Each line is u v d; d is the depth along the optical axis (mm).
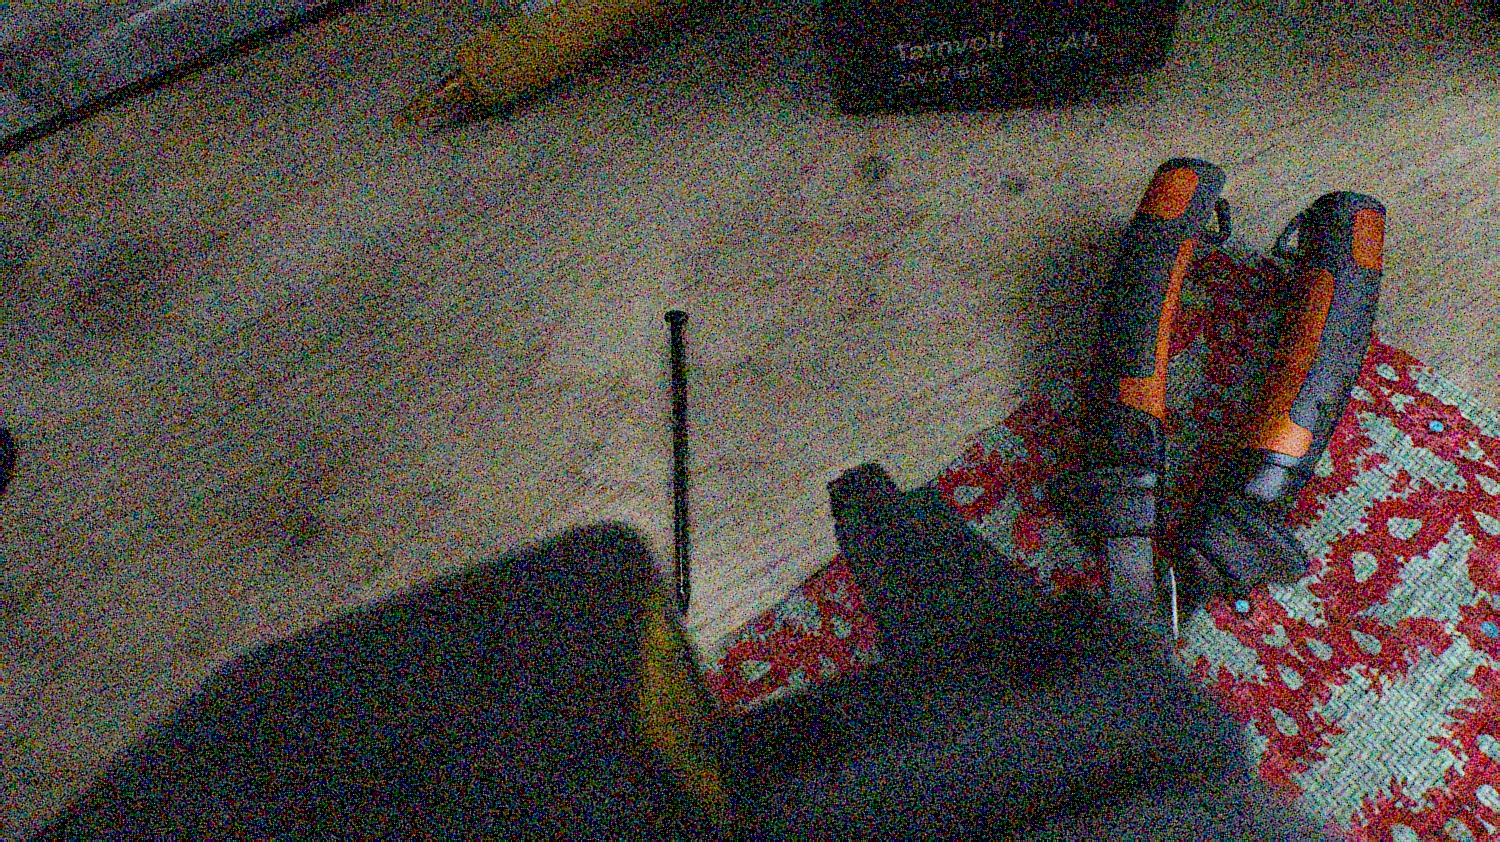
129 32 374
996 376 245
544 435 259
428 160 326
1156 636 193
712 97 318
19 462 286
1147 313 218
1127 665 54
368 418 273
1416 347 230
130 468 278
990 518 225
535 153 319
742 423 251
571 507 246
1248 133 272
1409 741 187
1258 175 264
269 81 365
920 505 115
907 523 110
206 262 318
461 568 243
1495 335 228
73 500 275
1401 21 285
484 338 281
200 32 389
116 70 382
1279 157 266
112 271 324
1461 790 181
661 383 262
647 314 275
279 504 262
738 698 213
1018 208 272
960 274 264
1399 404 222
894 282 266
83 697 242
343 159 334
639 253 288
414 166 325
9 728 241
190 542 261
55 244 336
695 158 305
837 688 63
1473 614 196
